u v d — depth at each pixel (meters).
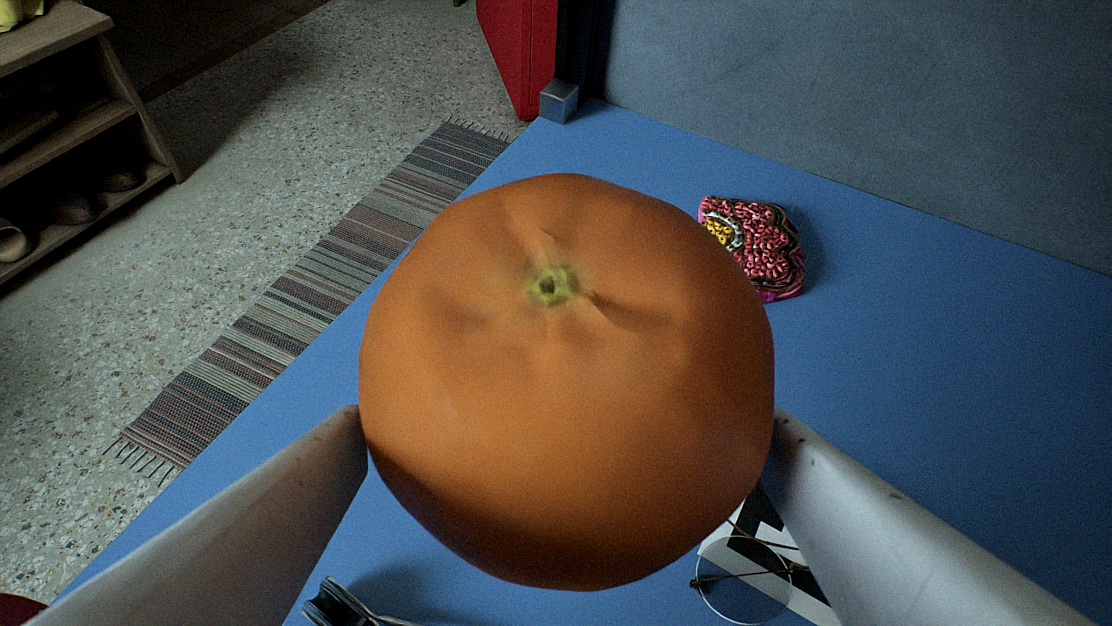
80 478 1.125
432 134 1.830
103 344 1.309
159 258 1.470
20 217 1.450
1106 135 0.417
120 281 1.419
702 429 0.069
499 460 0.068
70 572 1.024
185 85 1.926
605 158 0.539
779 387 0.397
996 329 0.439
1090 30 0.384
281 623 0.069
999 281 0.469
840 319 0.436
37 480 1.118
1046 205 0.467
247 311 1.381
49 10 1.298
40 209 1.451
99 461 1.147
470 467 0.069
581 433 0.066
